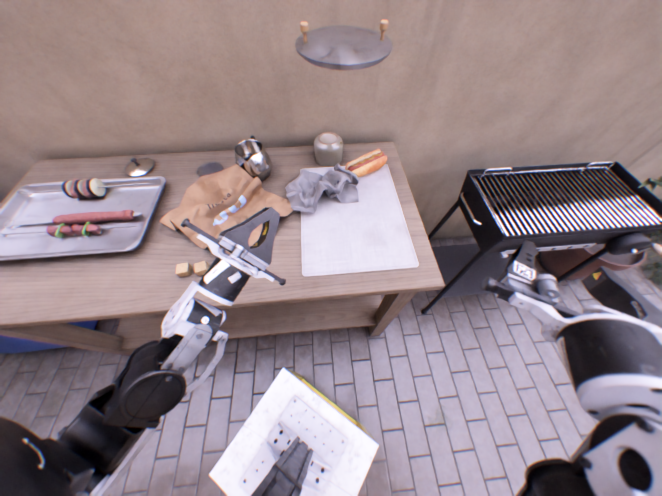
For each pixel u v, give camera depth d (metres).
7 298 0.572
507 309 1.372
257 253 0.362
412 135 0.920
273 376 1.184
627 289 0.228
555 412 1.113
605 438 0.143
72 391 1.145
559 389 1.162
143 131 0.810
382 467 1.007
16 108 0.715
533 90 0.815
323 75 0.717
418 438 1.059
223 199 0.680
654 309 0.211
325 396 1.141
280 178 0.797
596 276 0.252
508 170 0.888
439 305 1.382
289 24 0.611
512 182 0.936
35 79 0.659
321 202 0.736
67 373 1.185
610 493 0.128
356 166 0.761
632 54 0.747
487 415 1.105
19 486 0.130
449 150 0.998
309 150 0.877
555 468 0.177
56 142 0.814
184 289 0.586
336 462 0.655
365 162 0.773
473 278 1.251
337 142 0.781
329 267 0.617
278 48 0.651
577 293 1.426
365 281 0.601
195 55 0.647
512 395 1.148
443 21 0.634
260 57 0.664
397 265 0.621
